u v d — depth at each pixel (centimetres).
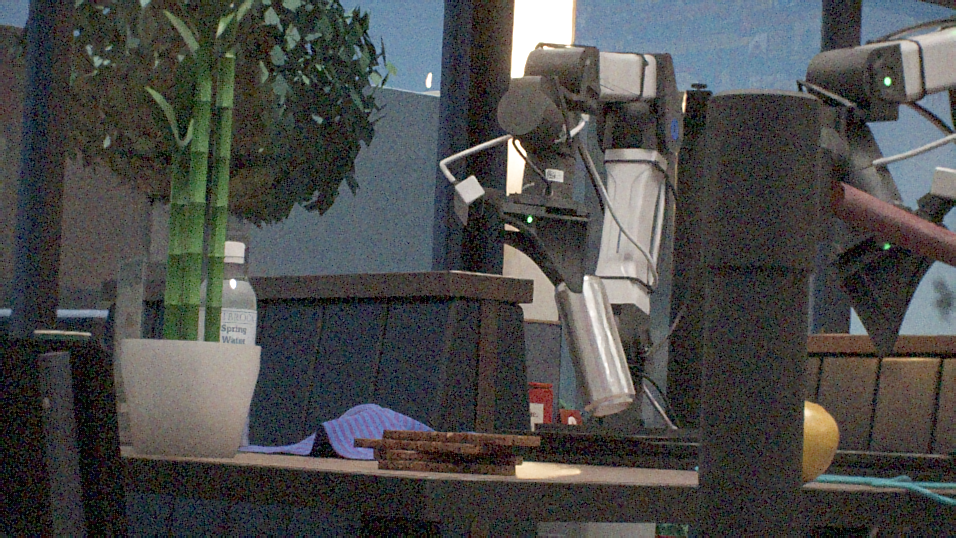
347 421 239.0
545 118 260.3
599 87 269.5
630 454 276.5
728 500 144.8
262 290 463.4
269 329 461.8
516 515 180.8
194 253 212.4
